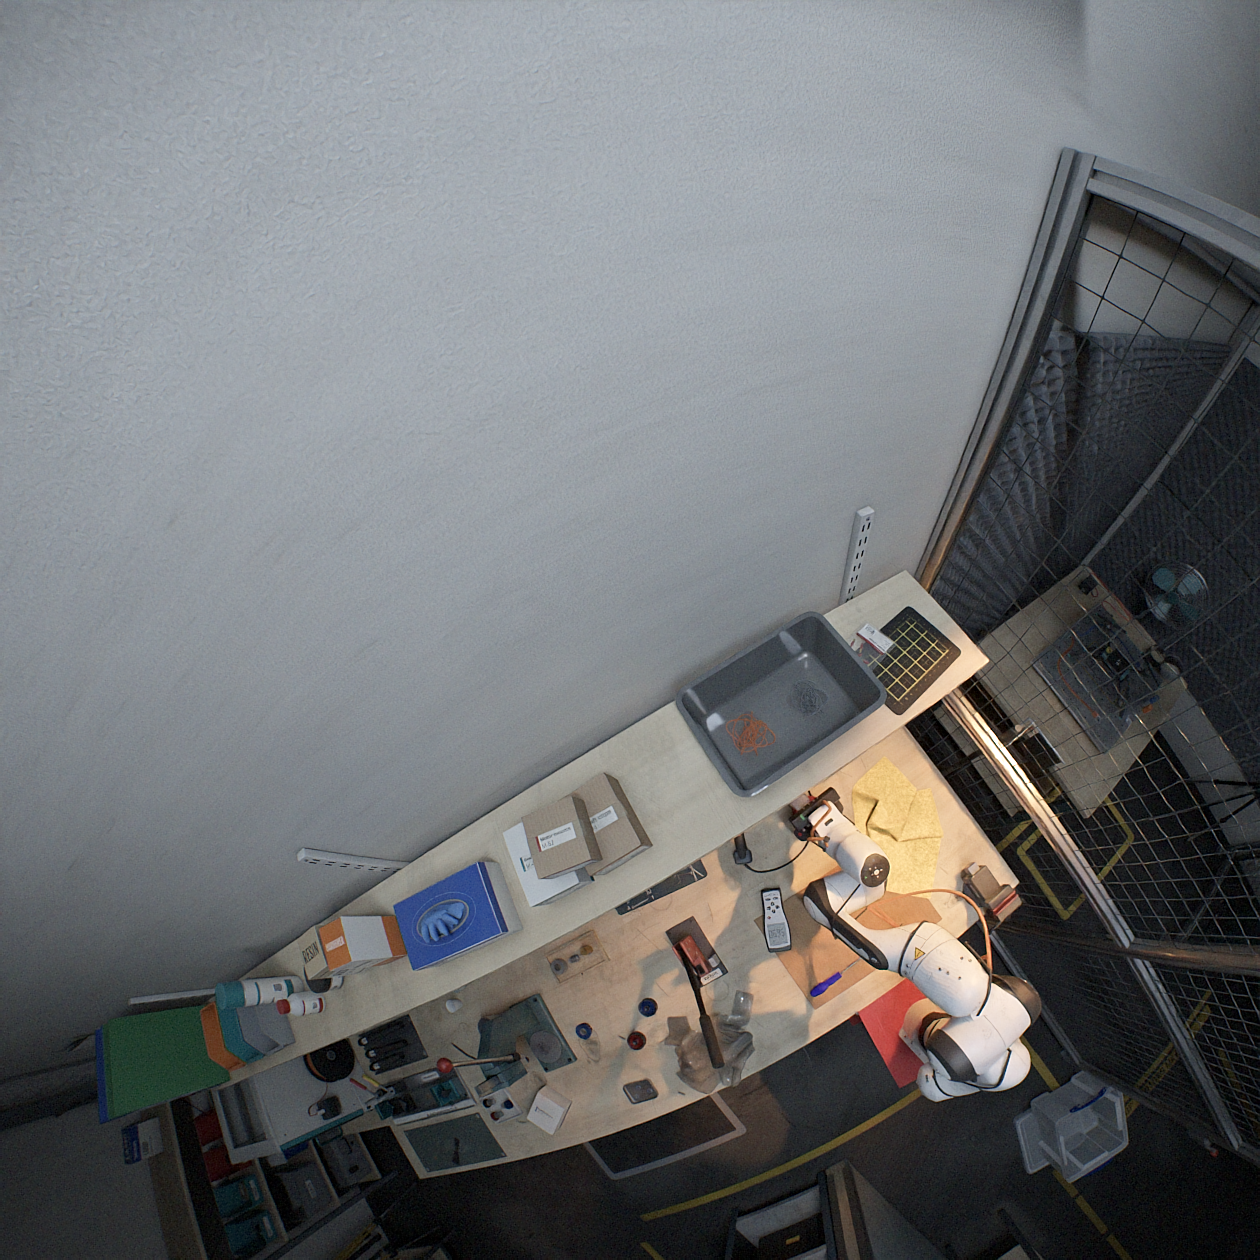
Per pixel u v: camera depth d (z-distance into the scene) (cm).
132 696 10.6
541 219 13.1
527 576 35.1
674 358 26.3
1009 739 112.8
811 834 88.0
